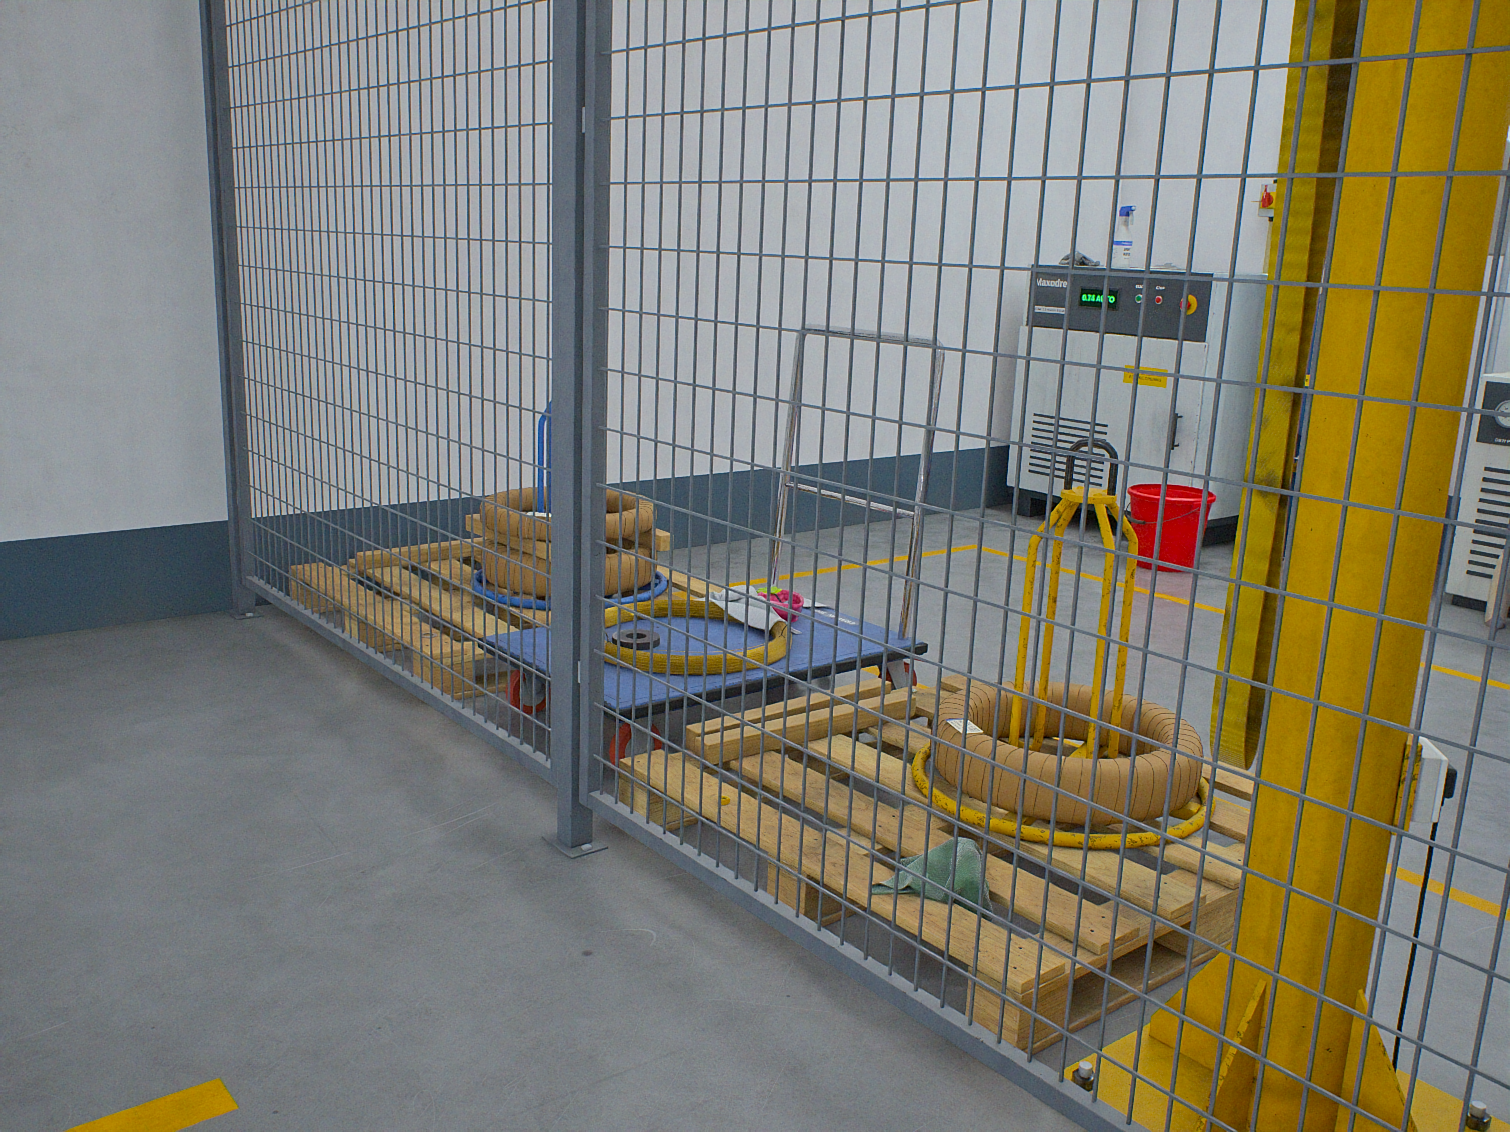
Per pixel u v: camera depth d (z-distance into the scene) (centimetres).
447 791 275.9
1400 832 127.5
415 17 394.6
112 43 347.4
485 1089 181.0
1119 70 592.5
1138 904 214.7
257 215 378.8
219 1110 174.7
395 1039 191.3
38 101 339.9
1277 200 163.0
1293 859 137.1
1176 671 373.8
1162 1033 194.0
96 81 347.0
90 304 357.2
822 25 486.9
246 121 371.7
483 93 412.6
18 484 355.6
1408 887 249.9
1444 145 143.6
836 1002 204.9
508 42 414.1
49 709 312.8
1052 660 379.4
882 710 183.1
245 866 240.7
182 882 234.0
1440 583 122.1
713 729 267.5
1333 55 161.2
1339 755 160.6
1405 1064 194.7
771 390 508.3
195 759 287.2
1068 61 571.1
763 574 463.9
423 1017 196.9
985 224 560.8
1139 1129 157.4
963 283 560.1
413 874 240.1
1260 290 514.2
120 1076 180.8
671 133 457.1
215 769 282.4
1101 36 580.6
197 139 364.9
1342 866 133.0
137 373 368.0
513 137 421.8
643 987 207.0
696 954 217.0
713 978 210.2
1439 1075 192.3
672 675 293.9
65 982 202.3
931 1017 180.5
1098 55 582.0
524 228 430.7
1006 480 603.9
